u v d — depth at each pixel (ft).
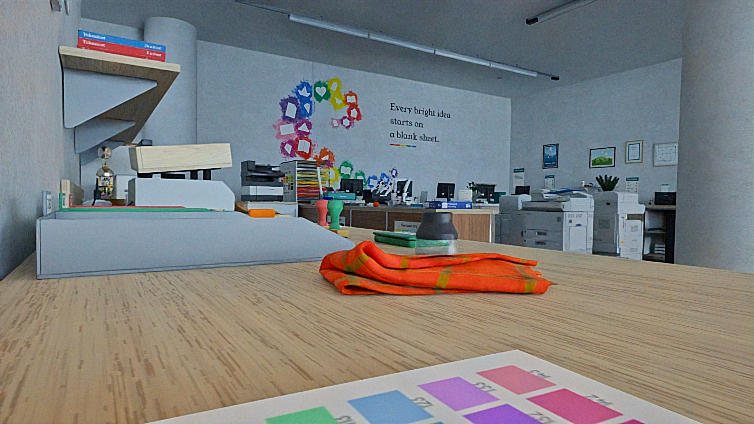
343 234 2.859
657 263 1.846
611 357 0.703
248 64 32.511
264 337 0.779
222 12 26.133
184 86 27.641
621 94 36.885
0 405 0.518
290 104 34.244
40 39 2.691
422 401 0.415
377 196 25.163
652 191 34.888
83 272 1.358
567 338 0.798
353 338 0.779
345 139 36.779
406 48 31.738
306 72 34.827
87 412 0.502
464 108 43.311
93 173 10.421
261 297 1.098
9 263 1.632
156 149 4.657
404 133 39.789
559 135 41.768
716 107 8.853
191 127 28.178
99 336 0.776
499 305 1.046
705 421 0.501
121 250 1.406
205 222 1.536
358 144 37.423
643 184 35.449
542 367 0.505
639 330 0.857
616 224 19.245
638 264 1.806
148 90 5.387
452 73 37.723
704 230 9.063
